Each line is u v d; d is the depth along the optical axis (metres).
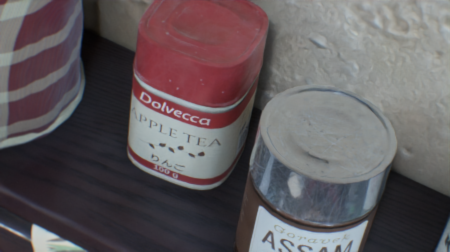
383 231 0.709
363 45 0.702
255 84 0.691
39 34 0.666
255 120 0.766
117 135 0.732
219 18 0.666
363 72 0.716
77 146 0.718
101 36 0.805
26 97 0.688
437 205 0.734
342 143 0.599
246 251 0.646
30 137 0.710
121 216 0.681
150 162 0.703
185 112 0.661
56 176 0.696
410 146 0.737
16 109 0.689
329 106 0.618
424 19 0.668
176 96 0.654
